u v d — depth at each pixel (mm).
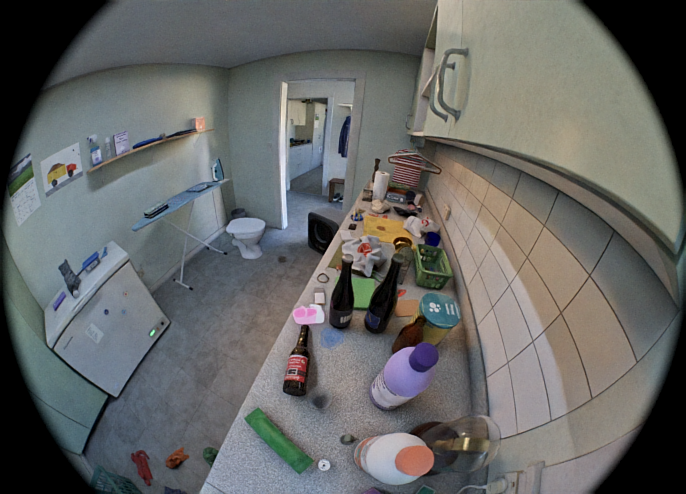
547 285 287
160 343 1135
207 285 1798
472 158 826
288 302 1795
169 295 1573
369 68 1415
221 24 550
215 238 2504
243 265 2128
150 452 378
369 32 916
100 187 706
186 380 982
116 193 901
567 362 162
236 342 1369
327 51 1363
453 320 480
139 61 446
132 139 877
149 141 973
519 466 117
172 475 331
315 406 408
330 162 3651
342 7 584
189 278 1825
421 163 1759
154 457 365
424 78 848
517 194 450
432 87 285
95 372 404
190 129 1396
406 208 1530
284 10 576
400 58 1275
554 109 51
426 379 295
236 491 170
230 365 1197
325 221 2122
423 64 790
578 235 205
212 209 2323
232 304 1670
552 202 291
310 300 704
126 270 831
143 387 761
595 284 146
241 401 996
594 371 90
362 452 248
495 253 555
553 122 56
